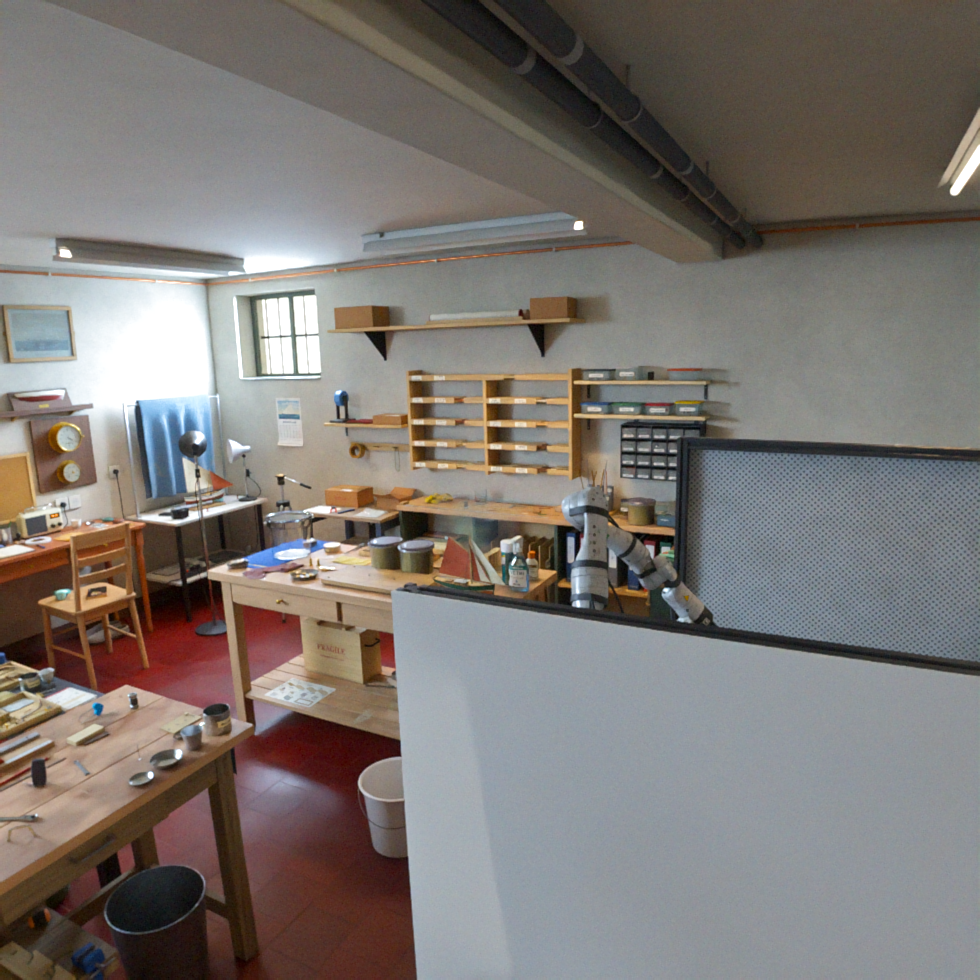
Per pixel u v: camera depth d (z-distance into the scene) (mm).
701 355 3862
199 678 4003
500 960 1056
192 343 5336
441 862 1070
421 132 1415
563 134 1672
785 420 3730
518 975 1046
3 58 1316
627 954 948
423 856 1085
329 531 5324
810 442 2387
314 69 1071
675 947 911
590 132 1833
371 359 4849
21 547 3995
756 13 1259
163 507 5191
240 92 1594
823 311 3543
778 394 3721
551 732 932
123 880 2179
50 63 1360
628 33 1348
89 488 4667
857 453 2319
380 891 2364
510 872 1012
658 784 876
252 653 4335
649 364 4001
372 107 1256
